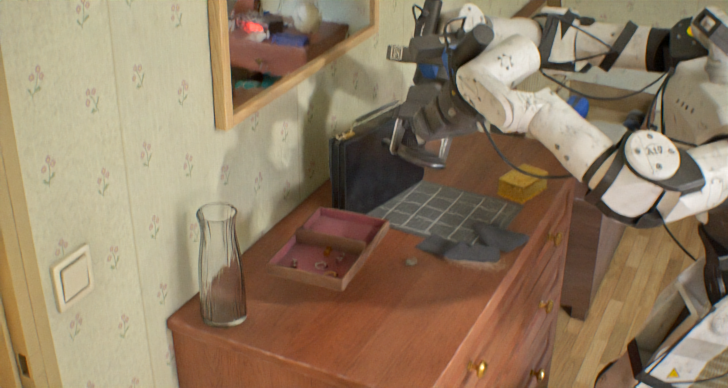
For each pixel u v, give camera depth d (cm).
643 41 175.2
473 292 166.1
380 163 189.7
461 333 155.2
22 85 116.9
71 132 127.6
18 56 115.1
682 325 170.9
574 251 300.4
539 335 222.1
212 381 161.8
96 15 127.1
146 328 154.3
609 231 313.3
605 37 179.0
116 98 135.1
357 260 159.0
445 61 147.8
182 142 153.1
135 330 151.4
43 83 120.4
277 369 152.9
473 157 215.9
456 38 148.5
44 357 129.7
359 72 210.7
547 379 248.0
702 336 168.2
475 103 134.7
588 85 353.7
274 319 158.8
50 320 131.2
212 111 159.3
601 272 316.7
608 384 184.8
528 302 201.0
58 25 120.6
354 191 185.3
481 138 225.4
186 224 159.2
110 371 147.2
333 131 204.8
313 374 147.8
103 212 137.8
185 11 146.0
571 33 181.6
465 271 172.4
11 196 117.5
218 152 163.8
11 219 118.4
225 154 166.1
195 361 161.6
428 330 156.0
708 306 315.7
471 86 133.3
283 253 163.5
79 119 128.5
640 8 356.2
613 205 127.8
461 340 153.4
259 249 179.4
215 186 165.3
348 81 206.4
